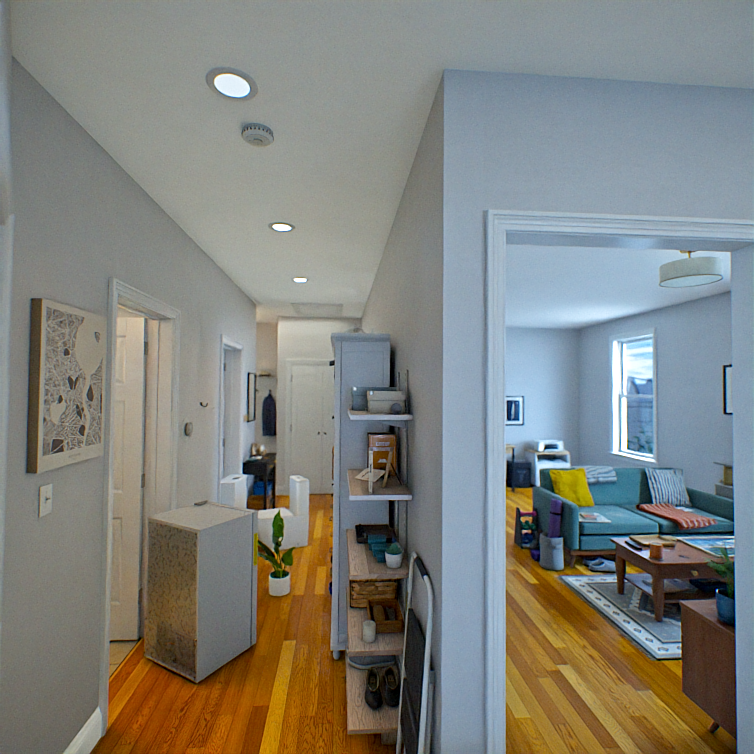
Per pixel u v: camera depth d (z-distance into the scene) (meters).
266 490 5.166
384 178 2.359
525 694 2.402
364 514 2.730
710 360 5.180
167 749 2.018
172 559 2.580
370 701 2.124
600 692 2.423
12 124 1.505
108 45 1.454
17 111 1.527
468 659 1.499
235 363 5.045
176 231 3.027
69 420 1.775
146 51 1.479
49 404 1.651
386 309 3.343
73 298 1.861
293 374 6.904
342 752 2.010
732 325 1.741
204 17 1.341
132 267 2.389
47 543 1.710
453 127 1.545
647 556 3.246
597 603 3.420
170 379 2.967
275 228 3.101
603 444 7.247
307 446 6.895
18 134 1.533
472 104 1.552
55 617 1.763
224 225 3.063
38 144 1.635
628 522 4.126
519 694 2.402
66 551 1.830
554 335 7.996
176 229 3.027
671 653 2.776
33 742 1.642
